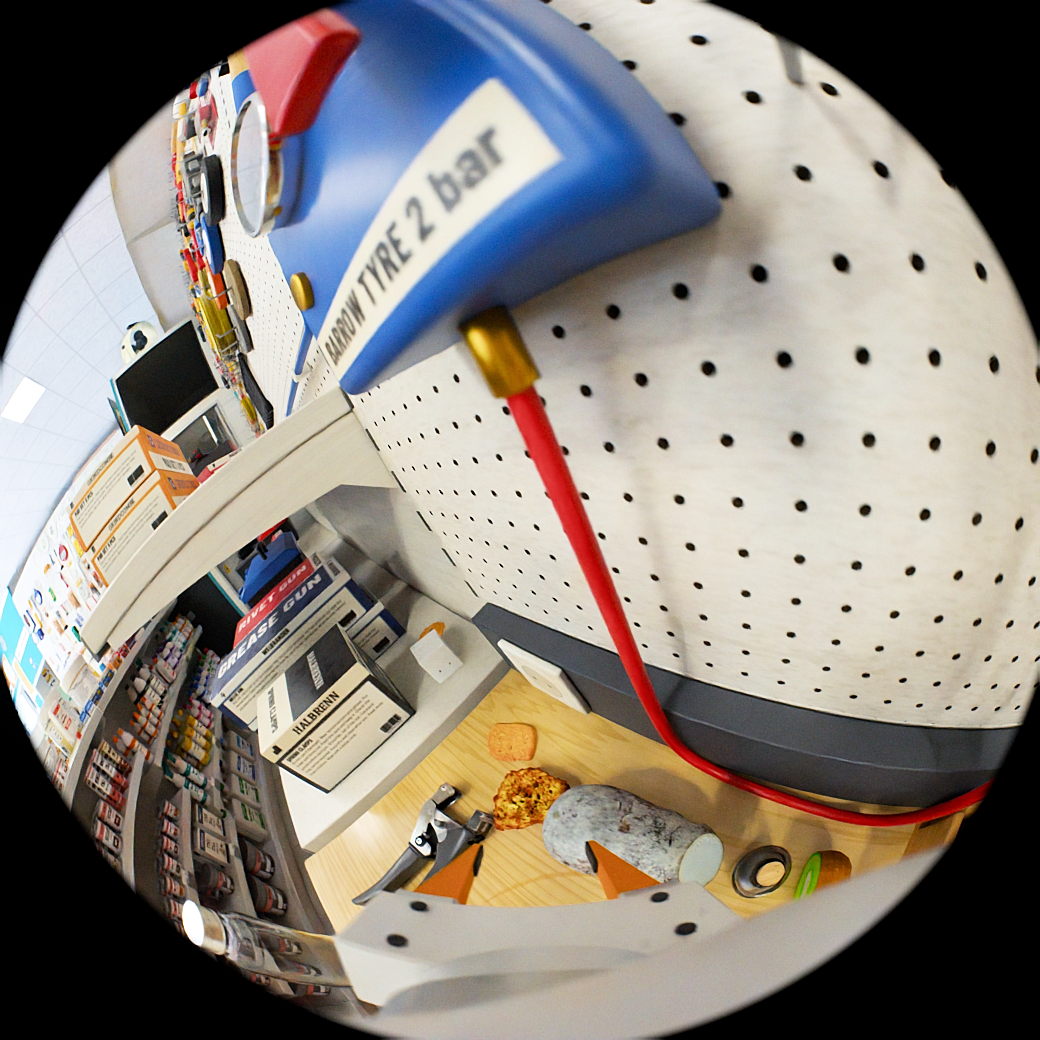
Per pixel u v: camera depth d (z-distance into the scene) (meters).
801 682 0.133
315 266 0.078
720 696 0.182
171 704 0.935
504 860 0.202
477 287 0.056
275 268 0.238
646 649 0.223
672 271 0.077
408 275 0.059
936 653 0.058
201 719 1.152
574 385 0.130
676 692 0.202
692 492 0.124
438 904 0.059
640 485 0.140
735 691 0.182
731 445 0.100
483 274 0.052
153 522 0.214
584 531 0.121
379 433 0.298
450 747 0.344
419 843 0.220
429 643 0.448
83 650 1.804
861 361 0.053
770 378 0.078
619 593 0.202
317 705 0.324
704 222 0.052
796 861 0.092
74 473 2.019
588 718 0.313
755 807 0.156
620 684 0.230
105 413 2.183
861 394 0.058
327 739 0.328
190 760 0.844
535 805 0.232
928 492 0.051
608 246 0.056
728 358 0.083
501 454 0.193
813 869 0.067
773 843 0.119
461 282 0.055
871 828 0.067
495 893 0.170
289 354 0.361
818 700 0.129
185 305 1.293
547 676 0.287
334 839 0.248
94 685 0.544
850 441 0.068
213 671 1.701
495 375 0.093
